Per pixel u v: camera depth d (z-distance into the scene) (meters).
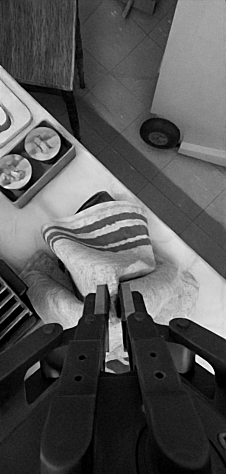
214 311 0.385
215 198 1.320
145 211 0.388
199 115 1.090
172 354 0.112
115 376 0.091
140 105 1.416
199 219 1.300
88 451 0.061
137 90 1.432
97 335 0.110
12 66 0.937
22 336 0.337
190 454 0.059
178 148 1.370
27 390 0.109
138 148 1.371
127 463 0.066
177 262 0.397
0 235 0.405
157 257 0.391
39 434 0.073
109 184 0.421
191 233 1.287
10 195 0.413
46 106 1.415
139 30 1.495
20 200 0.389
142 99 1.422
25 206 0.414
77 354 0.092
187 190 1.328
